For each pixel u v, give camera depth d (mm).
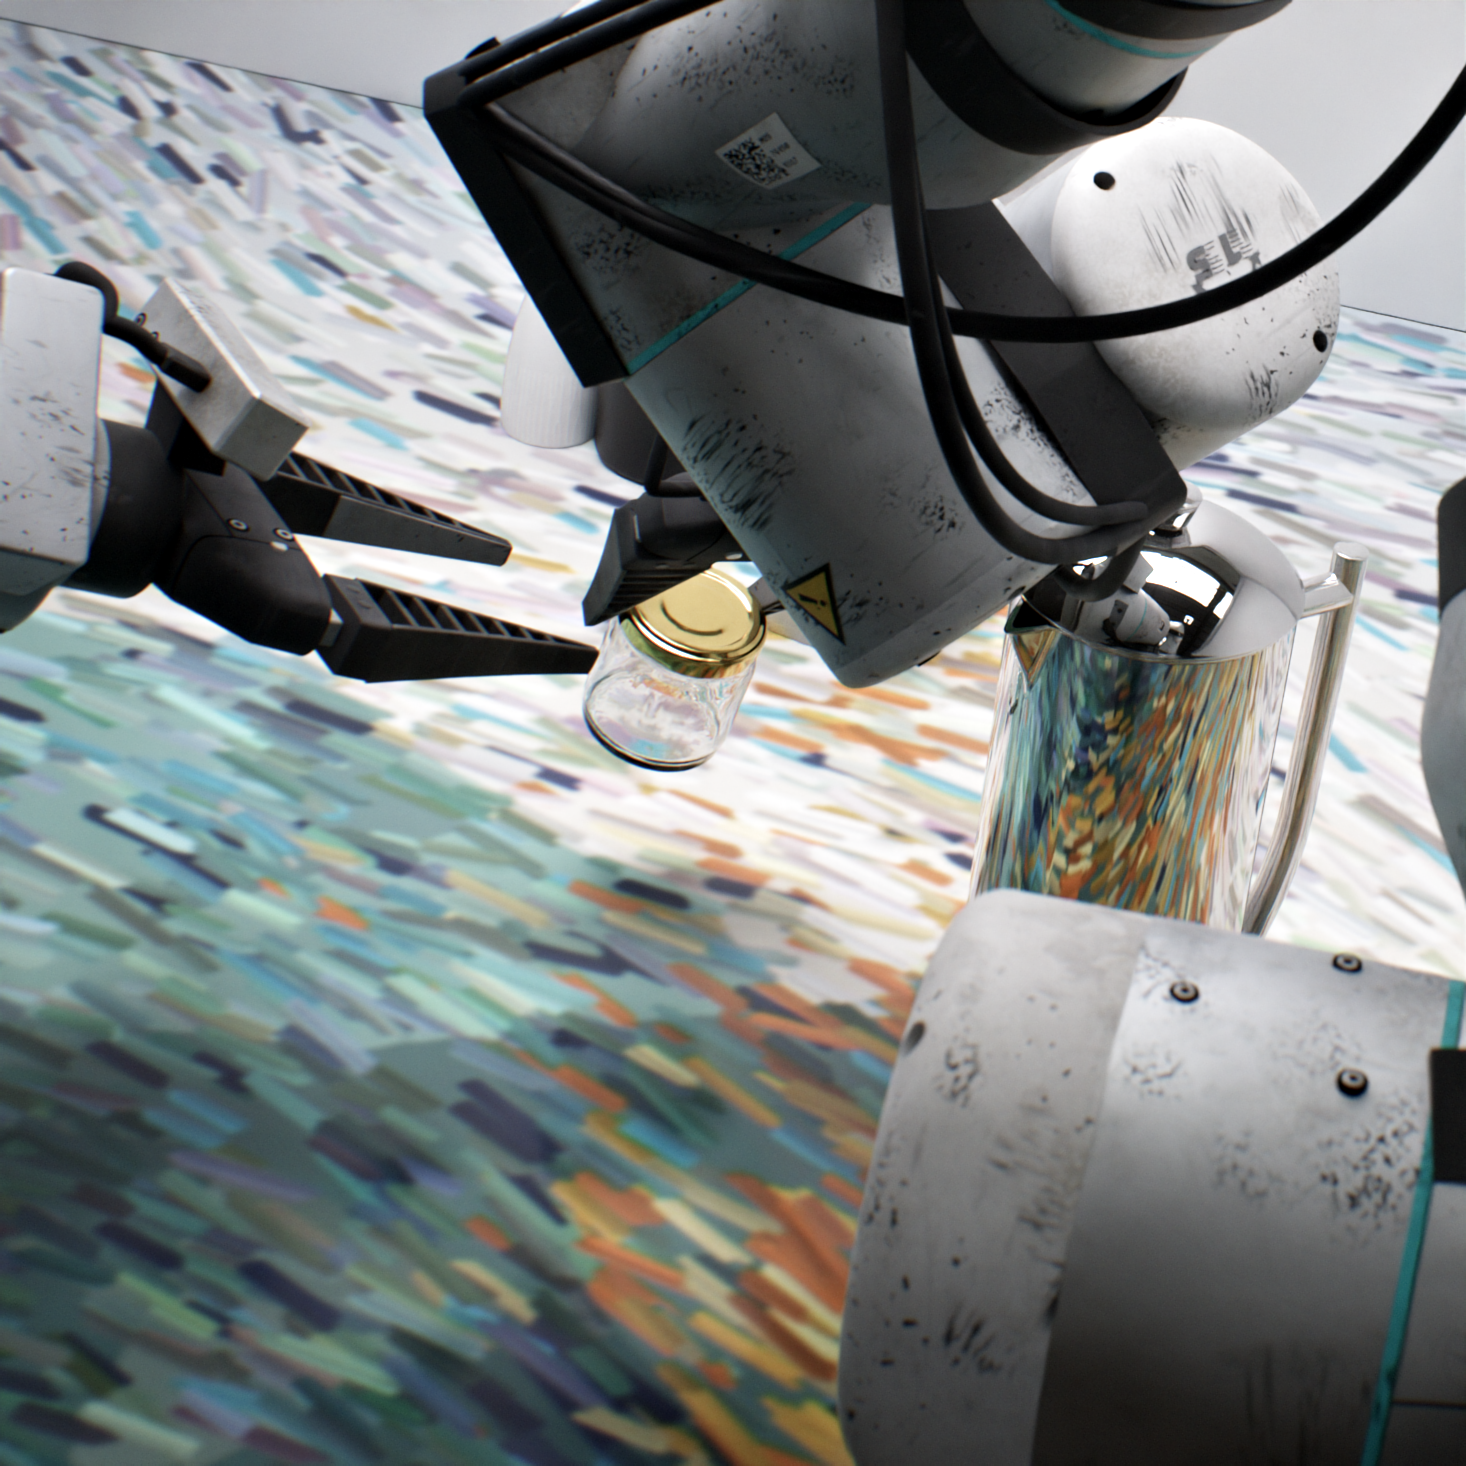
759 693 1655
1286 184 1198
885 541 1119
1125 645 1346
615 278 1122
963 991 751
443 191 2017
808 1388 1298
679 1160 1388
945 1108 736
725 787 1591
